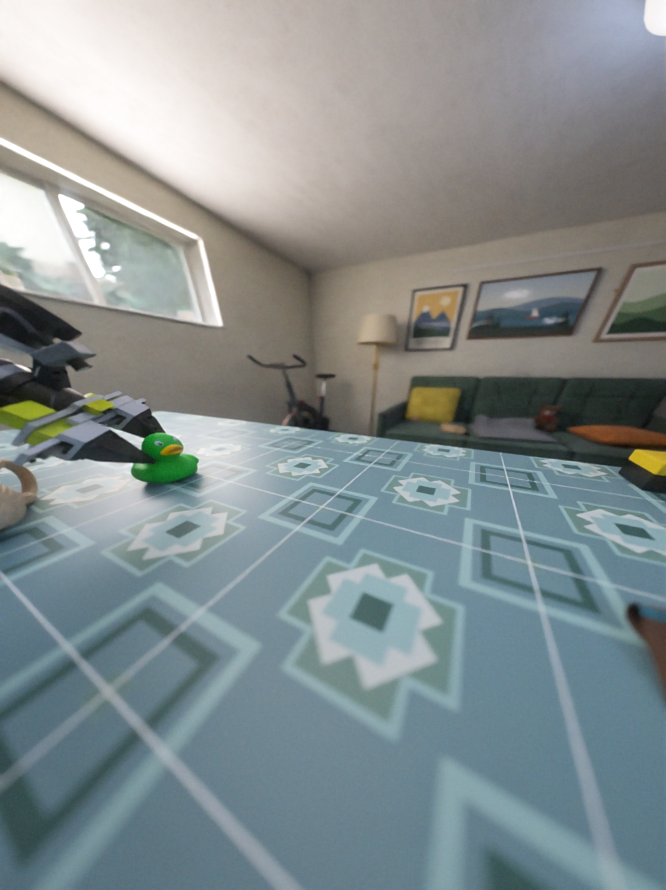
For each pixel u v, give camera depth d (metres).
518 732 0.105
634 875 0.075
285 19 0.643
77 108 0.865
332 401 2.908
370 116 0.887
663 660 0.124
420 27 0.657
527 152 1.030
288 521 0.250
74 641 0.139
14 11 0.631
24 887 0.073
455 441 1.655
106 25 0.656
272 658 0.131
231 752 0.099
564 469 0.387
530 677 0.123
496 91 0.806
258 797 0.088
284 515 0.261
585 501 0.292
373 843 0.080
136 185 1.126
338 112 0.874
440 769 0.095
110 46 0.699
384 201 1.332
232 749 0.100
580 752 0.099
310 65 0.740
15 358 0.942
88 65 0.742
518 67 0.743
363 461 0.417
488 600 0.165
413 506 0.279
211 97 0.828
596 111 0.867
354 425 2.951
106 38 0.682
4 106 0.803
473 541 0.222
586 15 0.634
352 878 0.074
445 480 0.346
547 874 0.075
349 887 0.073
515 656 0.133
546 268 1.697
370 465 0.400
